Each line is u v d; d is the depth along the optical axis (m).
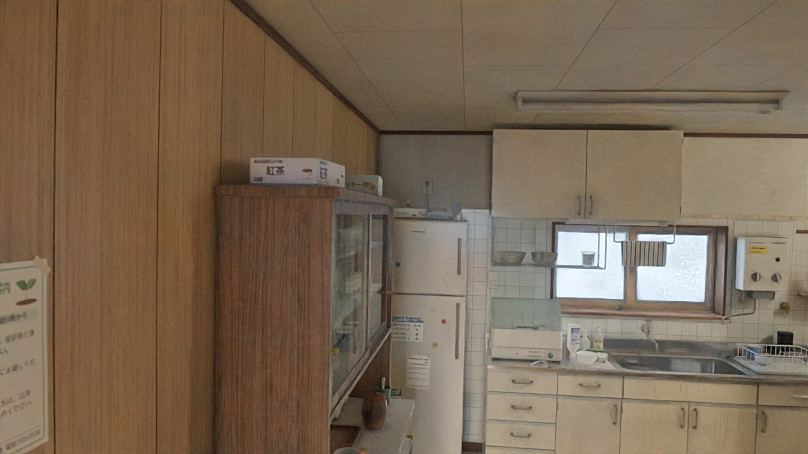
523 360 3.703
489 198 4.090
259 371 1.518
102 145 1.041
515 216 3.739
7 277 0.825
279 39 1.959
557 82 2.570
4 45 0.808
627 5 1.612
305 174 1.562
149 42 1.184
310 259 1.493
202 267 1.457
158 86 1.225
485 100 3.018
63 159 0.939
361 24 1.840
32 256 0.875
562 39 1.943
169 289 1.295
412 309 3.528
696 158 3.942
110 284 1.076
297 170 1.566
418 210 3.782
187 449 1.394
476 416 4.178
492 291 4.134
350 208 1.740
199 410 1.455
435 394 3.522
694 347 3.950
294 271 1.500
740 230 3.907
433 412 3.526
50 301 0.917
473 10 1.689
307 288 1.496
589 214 3.676
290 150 2.155
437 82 2.631
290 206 1.497
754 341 3.911
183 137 1.341
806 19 1.665
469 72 2.432
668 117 3.368
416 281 3.521
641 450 3.477
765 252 3.761
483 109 3.276
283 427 1.513
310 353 1.499
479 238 4.145
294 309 1.502
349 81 2.650
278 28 1.896
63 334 0.949
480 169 4.133
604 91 2.705
